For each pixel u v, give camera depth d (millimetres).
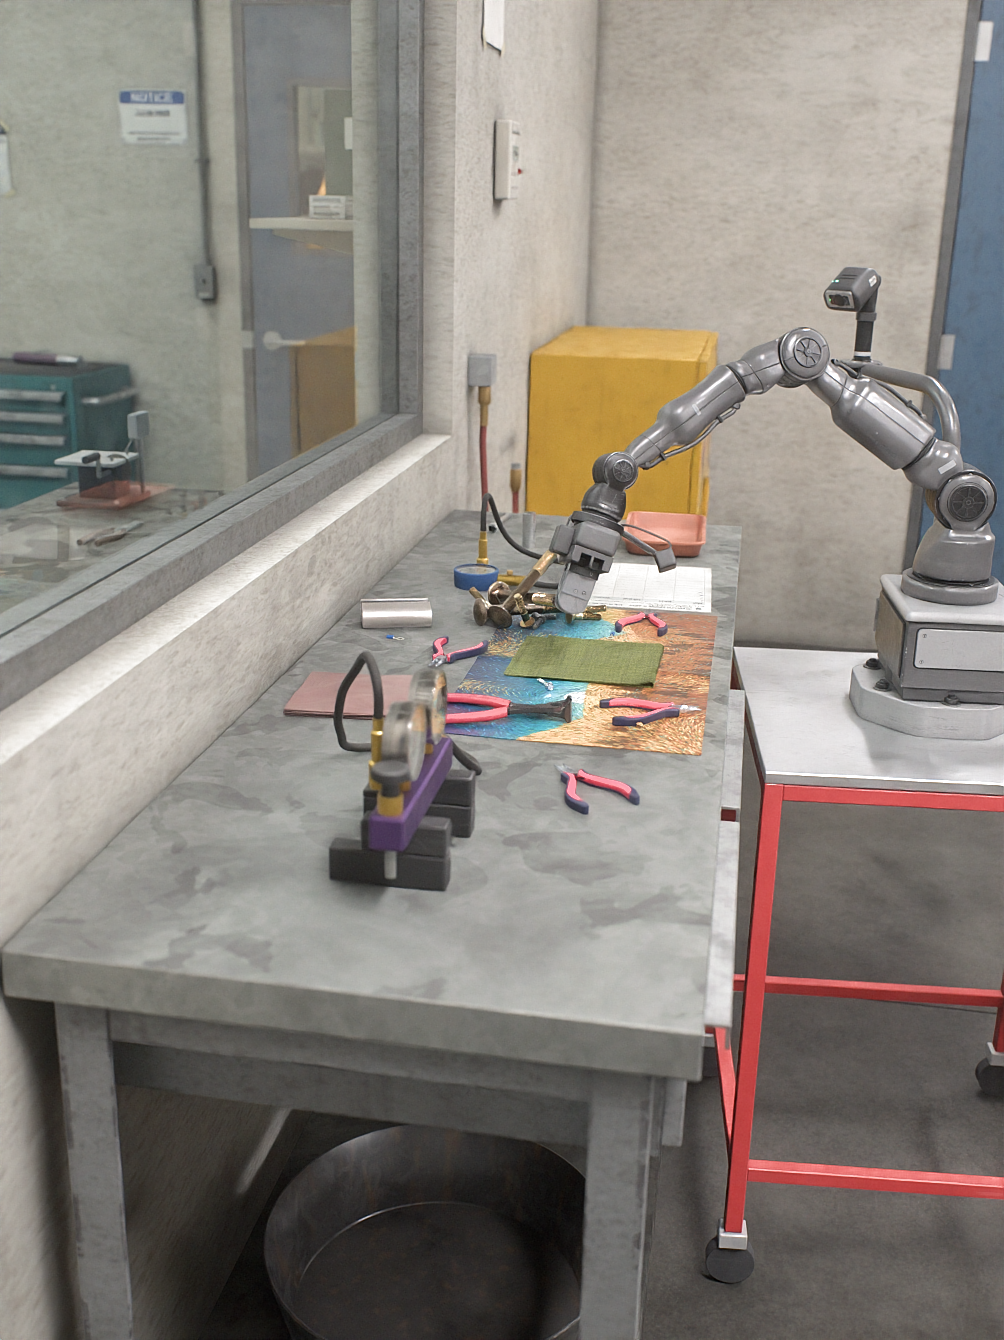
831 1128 2392
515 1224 1755
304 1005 1118
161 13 4771
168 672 1472
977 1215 2193
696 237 4681
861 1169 1981
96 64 4863
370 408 2805
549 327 3989
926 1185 1962
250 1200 1886
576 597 1793
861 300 2237
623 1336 1180
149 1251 1544
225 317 5057
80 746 1284
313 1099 1240
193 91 4832
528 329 3624
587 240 4697
